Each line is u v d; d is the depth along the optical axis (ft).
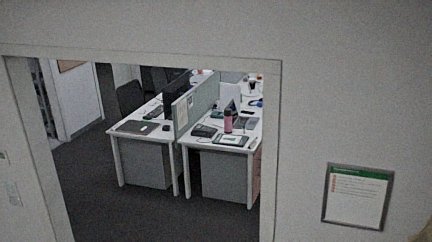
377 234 5.595
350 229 5.702
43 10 5.685
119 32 5.451
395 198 5.254
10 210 8.148
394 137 4.886
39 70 18.282
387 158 5.038
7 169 7.577
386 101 4.719
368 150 5.071
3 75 6.447
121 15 5.324
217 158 12.834
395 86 4.608
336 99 4.902
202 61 5.202
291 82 4.988
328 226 5.801
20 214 8.100
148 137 13.009
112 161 16.298
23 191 7.726
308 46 4.719
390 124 4.828
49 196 7.698
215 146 12.320
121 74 23.179
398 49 4.419
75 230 12.451
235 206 13.319
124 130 13.330
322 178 5.470
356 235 5.716
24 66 6.699
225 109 12.767
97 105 19.605
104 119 20.187
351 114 4.928
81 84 18.294
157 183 14.172
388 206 5.341
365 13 4.360
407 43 4.362
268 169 5.635
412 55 4.401
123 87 15.569
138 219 12.851
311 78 4.883
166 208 13.333
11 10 5.864
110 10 5.343
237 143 12.306
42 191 7.540
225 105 14.683
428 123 4.679
